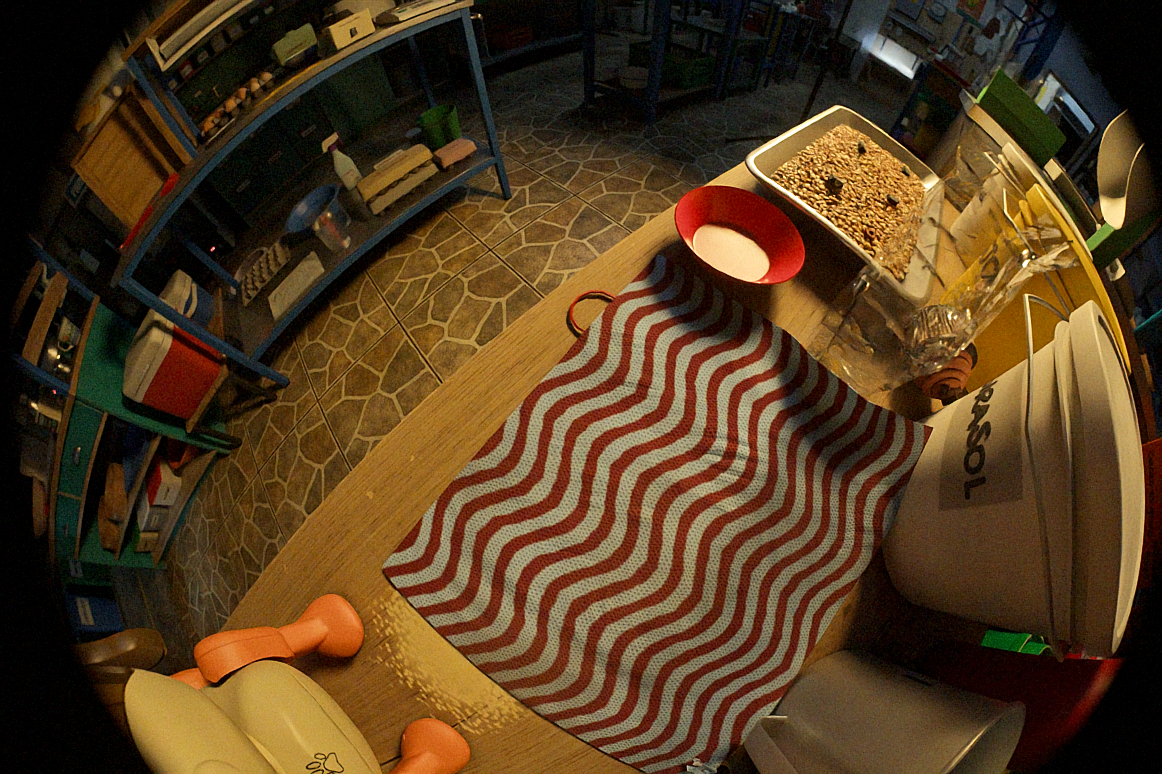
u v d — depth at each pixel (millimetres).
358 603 146
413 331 1092
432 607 149
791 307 218
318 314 1131
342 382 1023
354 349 1069
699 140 1520
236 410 972
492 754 115
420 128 1016
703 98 1751
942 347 153
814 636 140
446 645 142
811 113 1826
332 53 440
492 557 161
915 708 57
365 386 1019
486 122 944
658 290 219
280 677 60
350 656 125
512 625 148
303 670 121
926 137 984
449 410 191
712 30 1330
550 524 168
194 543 727
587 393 194
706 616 150
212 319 799
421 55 1716
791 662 135
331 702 73
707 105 1708
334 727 59
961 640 118
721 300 216
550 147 1471
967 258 245
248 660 58
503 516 169
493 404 192
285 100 410
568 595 155
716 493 174
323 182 1504
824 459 179
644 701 132
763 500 172
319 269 901
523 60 2059
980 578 75
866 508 163
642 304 213
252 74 724
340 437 953
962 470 104
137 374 384
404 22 465
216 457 872
